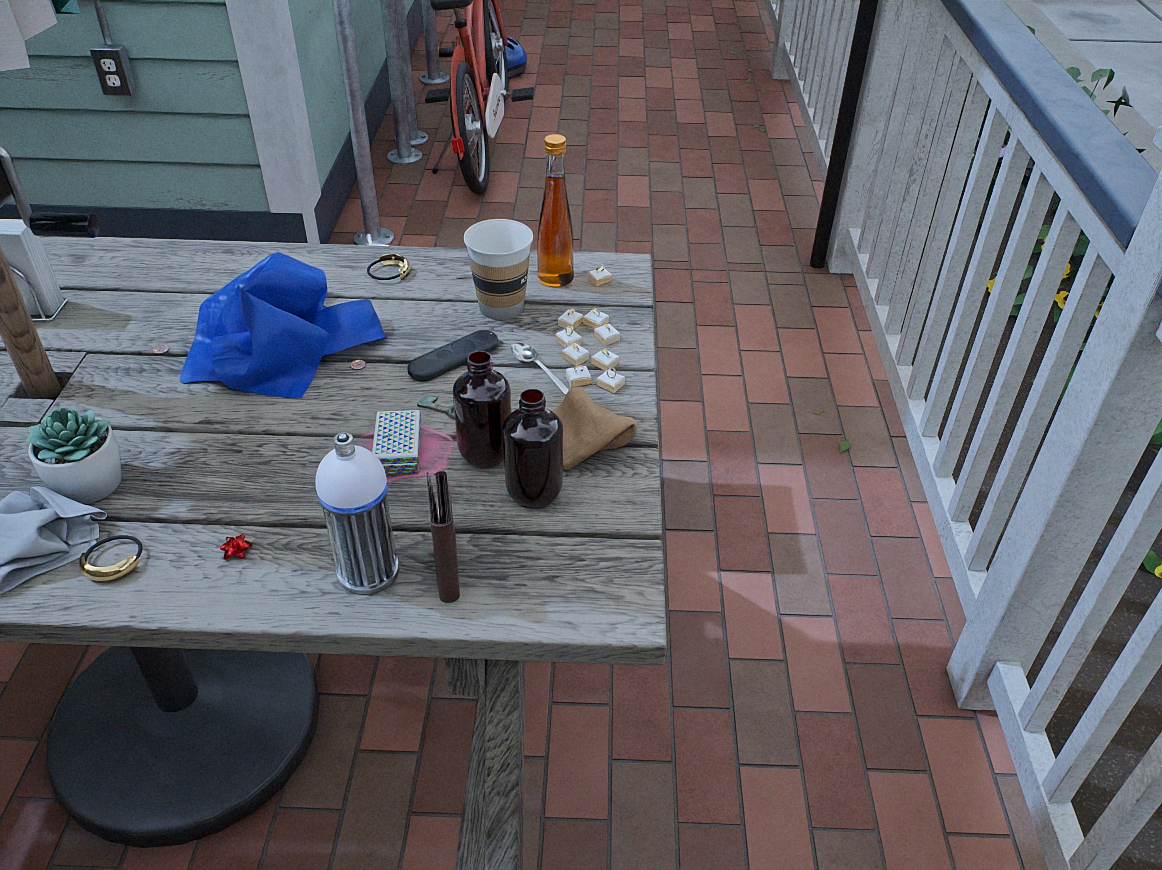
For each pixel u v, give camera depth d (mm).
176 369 1244
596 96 3782
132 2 2401
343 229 2991
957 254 1937
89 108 2568
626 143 3475
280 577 990
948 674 1804
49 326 1309
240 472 1104
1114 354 1260
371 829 1568
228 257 1447
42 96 2554
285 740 1632
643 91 3826
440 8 2925
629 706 1746
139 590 975
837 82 2953
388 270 1428
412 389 1221
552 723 1718
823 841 1564
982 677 1688
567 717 1727
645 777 1643
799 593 1946
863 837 1570
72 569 994
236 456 1124
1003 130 1769
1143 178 1314
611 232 3003
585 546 1029
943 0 1951
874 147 2594
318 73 2830
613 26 4373
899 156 2330
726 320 2657
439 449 1139
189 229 2789
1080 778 1417
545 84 3865
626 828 1575
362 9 3301
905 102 2274
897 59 2442
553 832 1568
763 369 2495
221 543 1024
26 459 1115
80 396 1200
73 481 1027
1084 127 1435
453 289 1393
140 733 1611
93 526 1033
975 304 1866
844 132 2595
